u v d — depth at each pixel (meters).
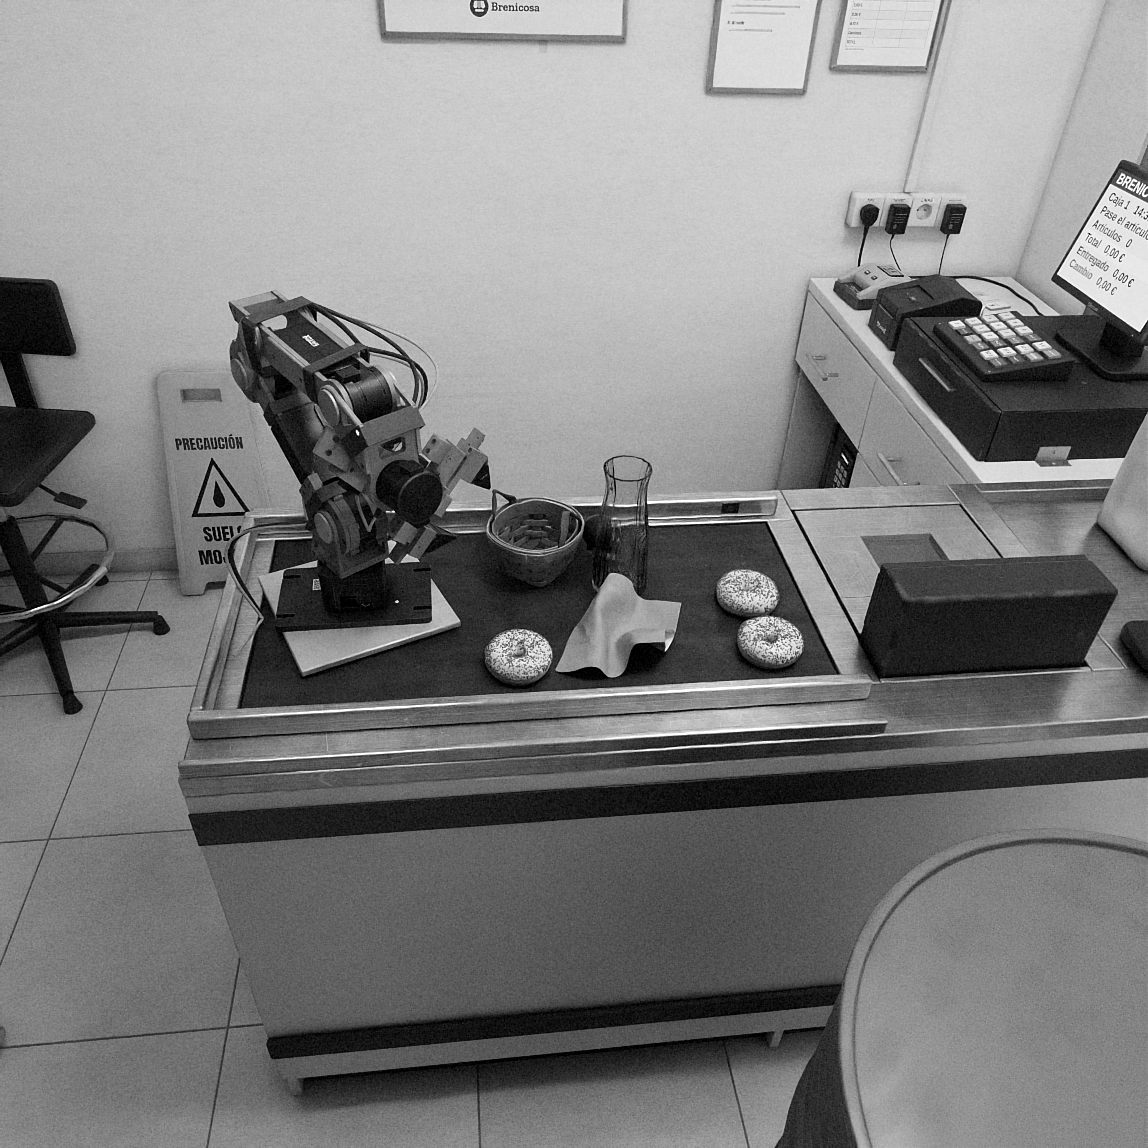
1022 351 1.748
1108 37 2.089
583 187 2.217
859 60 2.101
